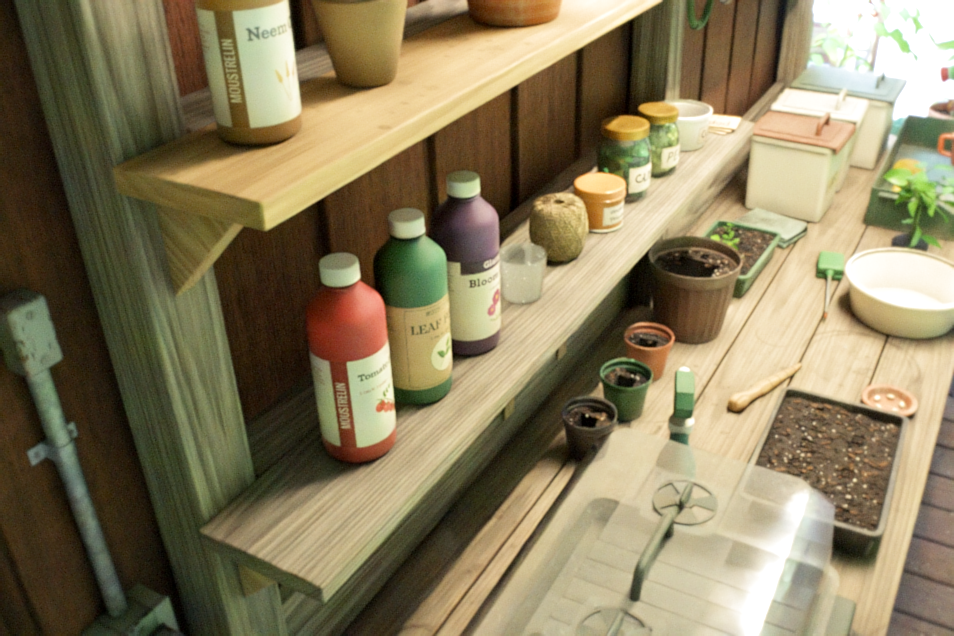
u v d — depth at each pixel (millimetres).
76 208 698
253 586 886
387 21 741
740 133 1615
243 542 804
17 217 692
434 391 961
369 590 1223
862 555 1269
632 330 1663
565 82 1476
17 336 684
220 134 671
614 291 1786
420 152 1158
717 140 1589
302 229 993
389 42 755
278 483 869
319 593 763
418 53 862
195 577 887
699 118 1513
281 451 908
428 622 1202
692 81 2045
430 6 1019
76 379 778
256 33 623
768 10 2476
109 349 770
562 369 1644
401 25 761
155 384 758
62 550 809
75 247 745
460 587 1252
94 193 678
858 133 2395
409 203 1165
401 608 1223
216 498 833
